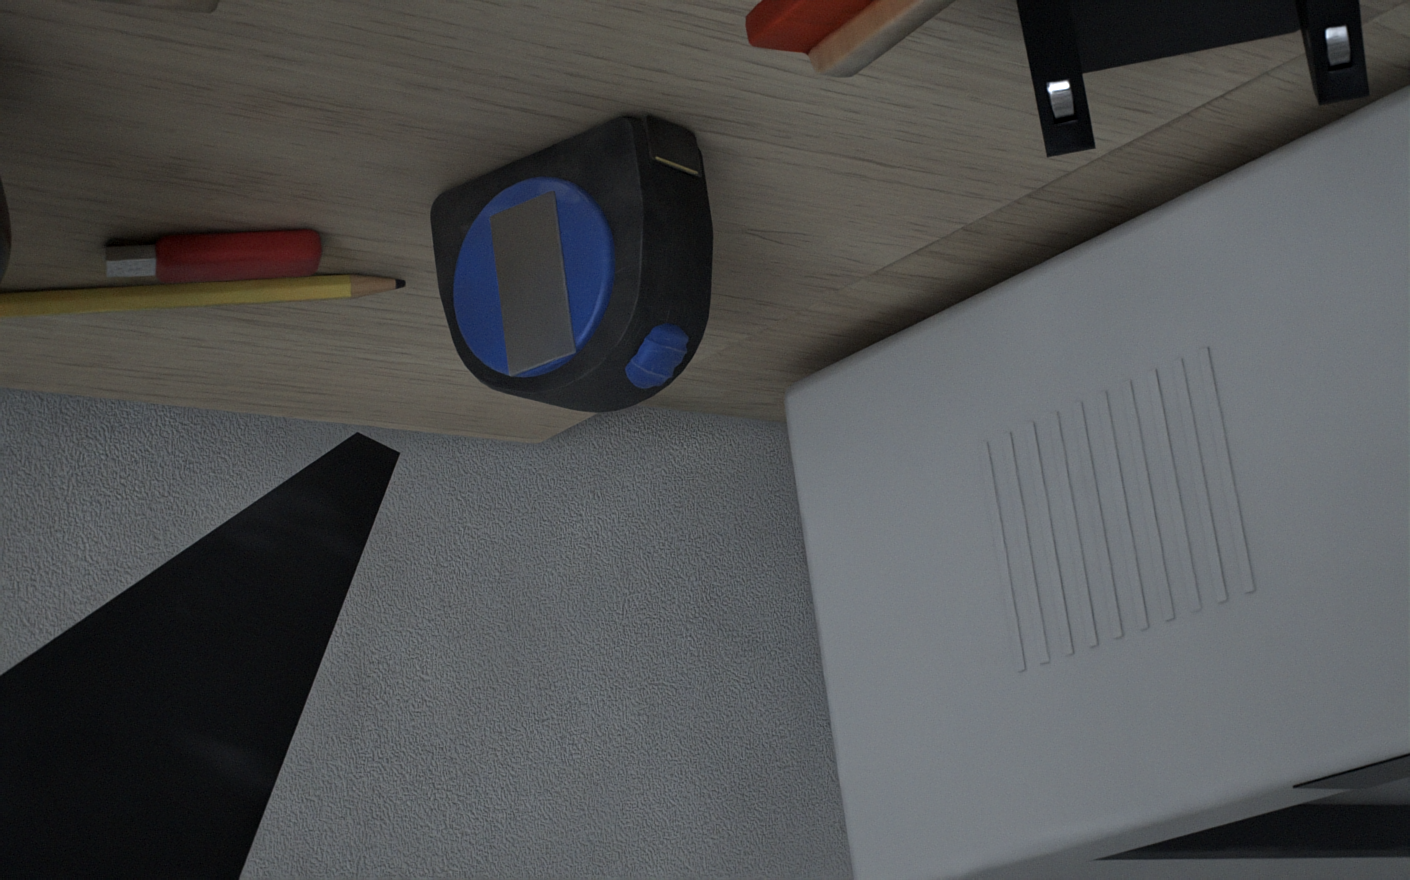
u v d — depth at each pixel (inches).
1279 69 33.75
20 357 34.04
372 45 27.19
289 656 3.16
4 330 33.12
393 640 39.04
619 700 41.22
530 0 26.71
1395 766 33.91
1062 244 38.55
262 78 27.57
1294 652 34.38
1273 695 34.57
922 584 39.32
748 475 44.20
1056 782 37.12
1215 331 35.74
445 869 38.44
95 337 33.73
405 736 38.68
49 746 2.85
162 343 34.22
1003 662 38.03
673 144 29.73
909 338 39.94
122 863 2.77
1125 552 36.51
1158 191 37.10
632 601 41.94
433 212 30.74
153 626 3.08
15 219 30.06
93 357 34.37
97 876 2.74
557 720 40.40
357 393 36.94
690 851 41.20
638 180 29.16
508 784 39.52
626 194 29.18
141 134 28.44
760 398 43.35
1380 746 33.37
